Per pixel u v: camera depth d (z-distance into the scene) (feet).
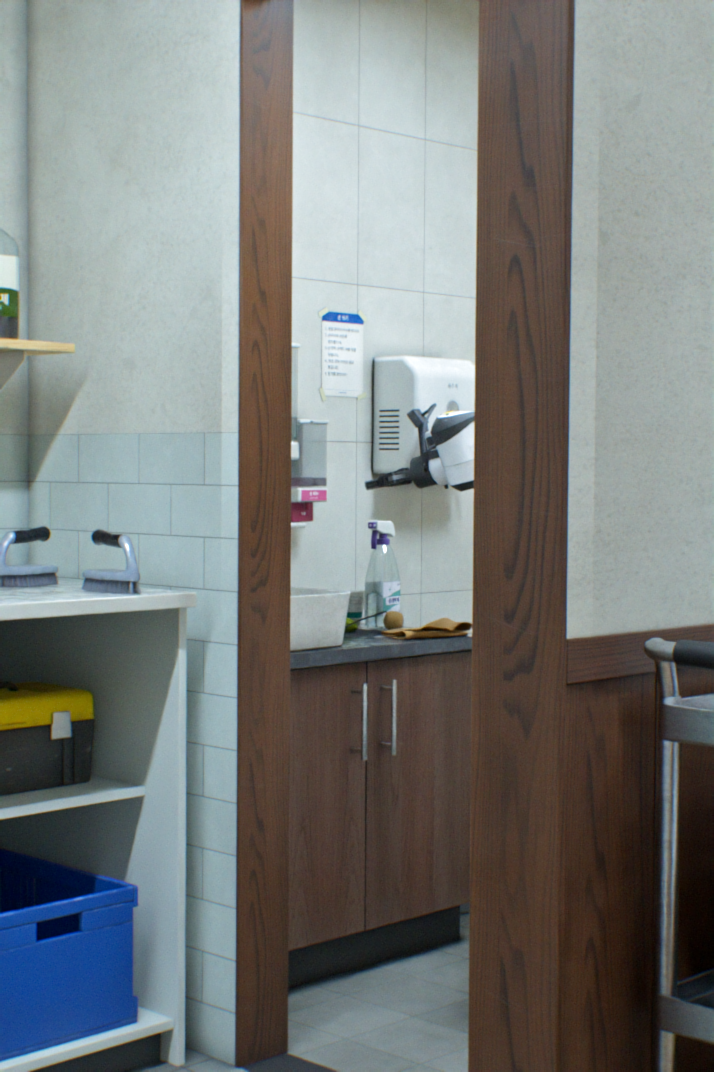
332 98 14.191
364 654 12.514
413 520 15.070
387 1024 11.617
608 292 6.337
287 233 10.797
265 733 10.812
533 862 6.299
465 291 15.453
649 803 6.648
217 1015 10.902
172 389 11.058
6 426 12.050
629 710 6.534
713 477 6.874
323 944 12.643
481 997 6.490
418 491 15.103
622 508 6.446
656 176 6.524
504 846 6.393
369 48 14.477
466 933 13.888
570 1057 6.343
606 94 6.284
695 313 6.743
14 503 12.119
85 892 11.008
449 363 14.700
